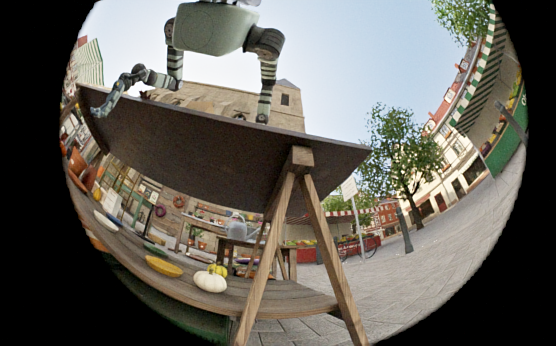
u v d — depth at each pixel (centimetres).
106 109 14.1
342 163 49.1
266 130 38.8
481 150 153.3
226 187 61.2
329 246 24.4
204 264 125.6
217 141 41.2
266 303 15.9
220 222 205.4
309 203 34.3
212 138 40.3
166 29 32.4
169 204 198.2
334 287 17.3
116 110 29.9
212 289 15.3
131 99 28.5
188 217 180.2
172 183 66.4
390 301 18.7
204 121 36.2
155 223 149.5
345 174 54.2
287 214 86.6
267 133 39.3
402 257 103.5
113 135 40.0
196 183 61.5
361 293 43.8
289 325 16.4
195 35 29.4
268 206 65.5
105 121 32.7
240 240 77.0
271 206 57.7
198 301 7.8
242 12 29.5
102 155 43.0
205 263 136.2
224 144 42.0
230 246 104.2
